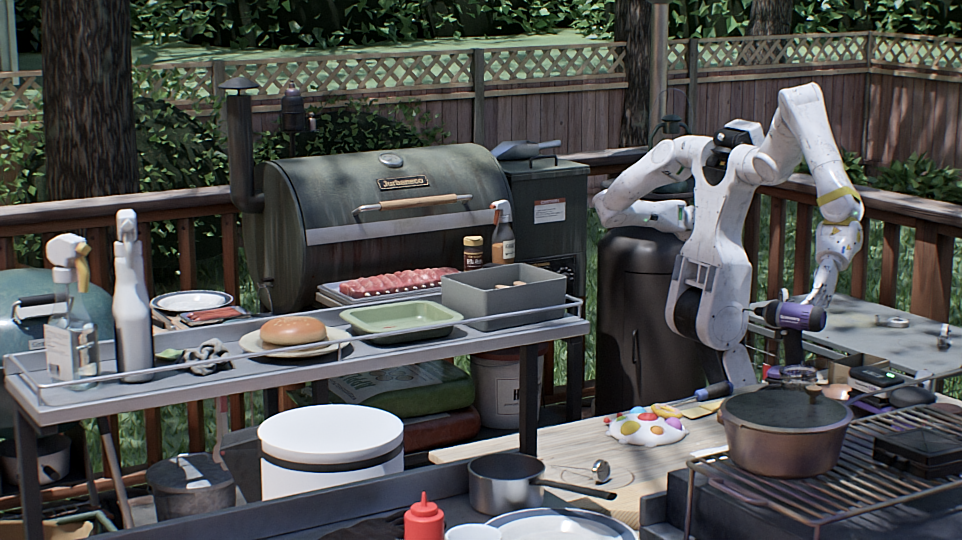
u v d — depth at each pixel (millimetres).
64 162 7713
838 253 3389
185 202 4670
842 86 14336
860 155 14660
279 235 4366
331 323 2329
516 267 2464
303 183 4304
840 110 14386
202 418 4932
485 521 2401
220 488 4219
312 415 3488
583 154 5542
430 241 4472
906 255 11267
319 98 11439
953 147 13648
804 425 2154
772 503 2102
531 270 2447
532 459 2501
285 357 2141
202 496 4191
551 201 4731
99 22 7573
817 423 2162
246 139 4366
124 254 2016
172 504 4198
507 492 2401
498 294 2291
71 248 1951
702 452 2996
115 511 4361
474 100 12144
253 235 4553
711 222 4013
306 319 2177
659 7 4999
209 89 10960
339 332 2234
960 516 2183
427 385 4678
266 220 4440
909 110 14067
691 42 13199
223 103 10992
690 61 13236
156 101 10141
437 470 2480
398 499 2450
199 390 2029
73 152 7690
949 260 4508
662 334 5083
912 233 11919
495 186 4593
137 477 4797
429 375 4766
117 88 7723
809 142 3503
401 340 2228
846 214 3412
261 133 11098
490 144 12342
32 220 4424
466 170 4579
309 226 4253
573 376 4883
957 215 4343
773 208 5100
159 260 9844
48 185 7823
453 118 12104
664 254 5026
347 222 4315
